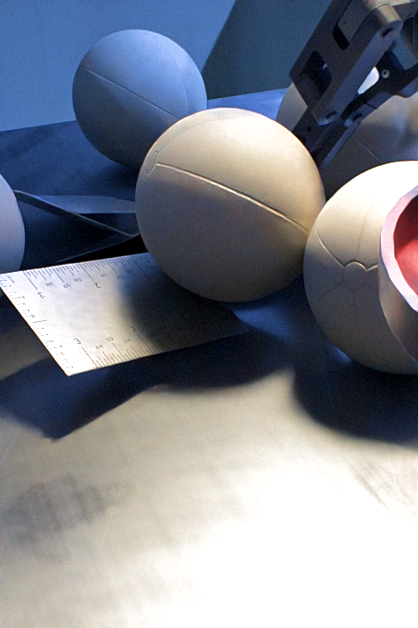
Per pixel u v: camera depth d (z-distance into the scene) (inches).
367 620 9.97
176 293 15.03
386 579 10.46
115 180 20.74
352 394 13.51
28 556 10.93
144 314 14.30
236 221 13.31
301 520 11.31
